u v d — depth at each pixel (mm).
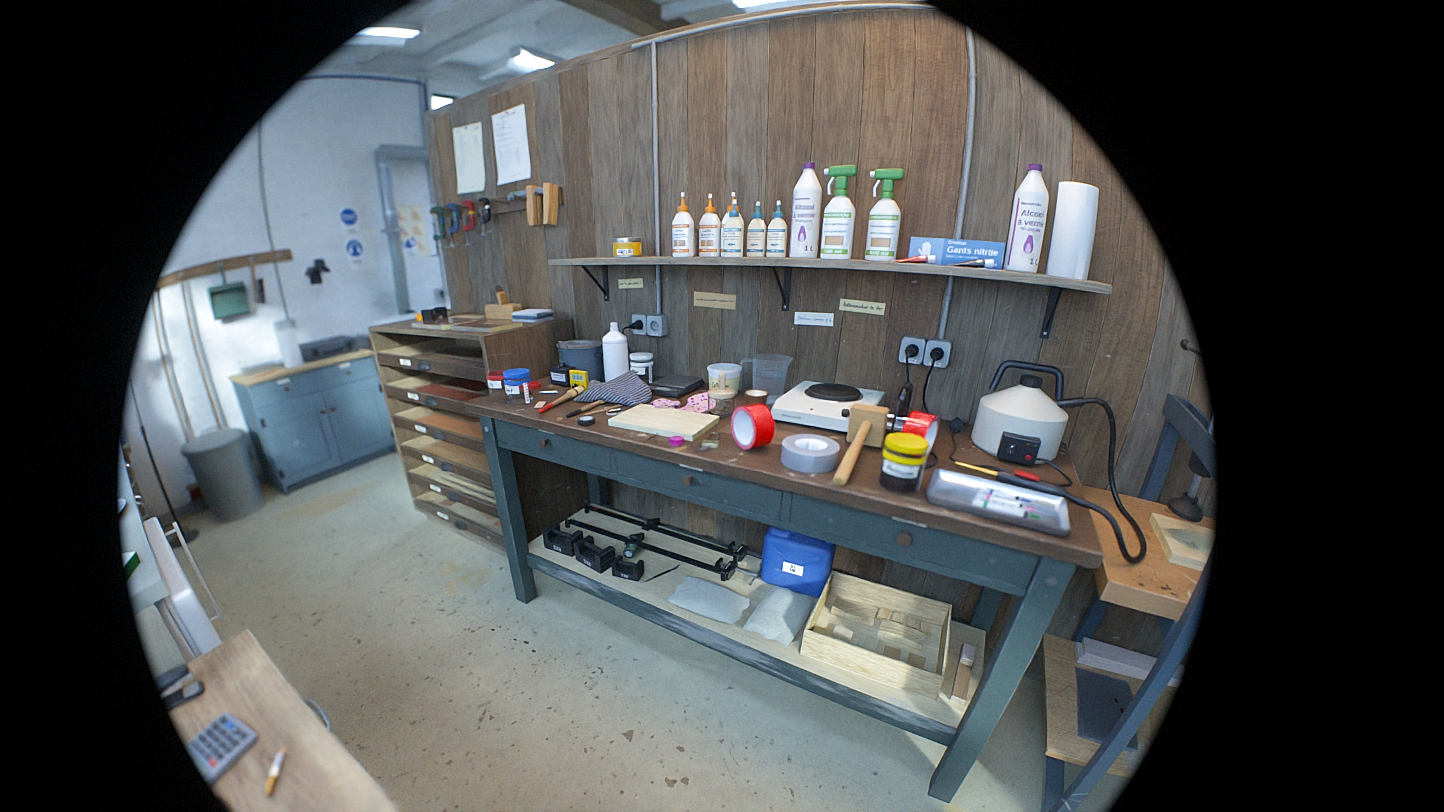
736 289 1642
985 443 1179
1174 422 986
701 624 1577
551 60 2957
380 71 2955
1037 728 1400
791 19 1194
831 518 1099
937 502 941
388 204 3244
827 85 1233
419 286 3820
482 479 2093
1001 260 1091
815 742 1428
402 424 2311
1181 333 987
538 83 1708
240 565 2257
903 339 1374
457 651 1785
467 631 1883
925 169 1200
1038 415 1075
